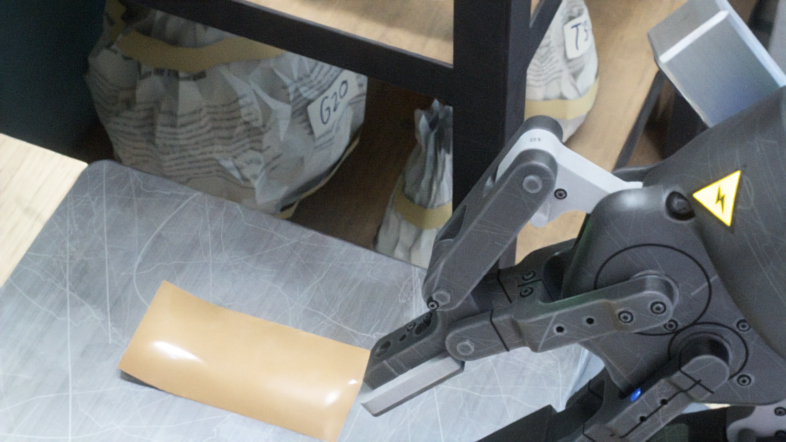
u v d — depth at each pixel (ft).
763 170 1.341
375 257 2.427
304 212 4.022
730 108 1.565
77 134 4.171
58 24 3.898
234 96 3.521
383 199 4.042
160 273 2.417
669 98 5.859
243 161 3.634
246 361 2.321
